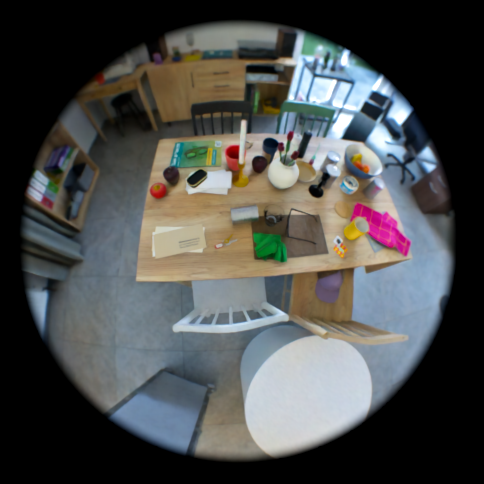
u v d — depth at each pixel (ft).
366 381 2.231
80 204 5.225
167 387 2.982
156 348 4.082
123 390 3.606
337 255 2.503
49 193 3.710
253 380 2.287
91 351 3.893
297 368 2.351
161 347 4.100
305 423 2.030
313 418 2.055
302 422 2.037
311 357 2.407
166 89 5.242
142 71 4.737
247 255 2.473
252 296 3.212
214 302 3.157
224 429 3.401
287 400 2.174
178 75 4.839
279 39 4.391
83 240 5.035
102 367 3.771
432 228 5.595
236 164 2.795
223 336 4.271
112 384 3.633
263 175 2.964
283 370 2.342
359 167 2.846
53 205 3.868
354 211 2.757
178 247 2.470
